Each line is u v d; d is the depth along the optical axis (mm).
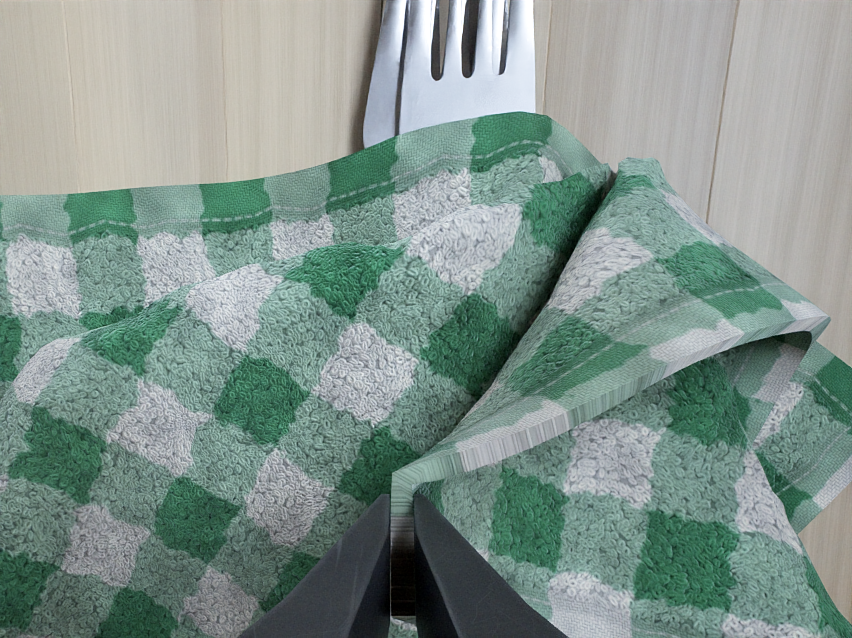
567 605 156
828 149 186
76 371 171
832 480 187
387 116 185
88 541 184
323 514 173
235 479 177
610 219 151
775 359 177
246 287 165
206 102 197
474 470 151
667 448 163
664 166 189
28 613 182
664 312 134
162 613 192
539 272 165
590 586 158
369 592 96
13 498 177
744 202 189
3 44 200
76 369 171
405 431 169
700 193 189
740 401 182
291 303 163
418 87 180
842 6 182
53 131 202
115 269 197
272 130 196
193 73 196
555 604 156
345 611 88
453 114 181
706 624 157
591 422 163
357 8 190
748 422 182
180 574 189
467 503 148
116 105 199
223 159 199
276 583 178
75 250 198
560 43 187
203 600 189
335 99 194
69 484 178
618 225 148
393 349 163
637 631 157
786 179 187
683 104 187
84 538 183
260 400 170
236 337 166
